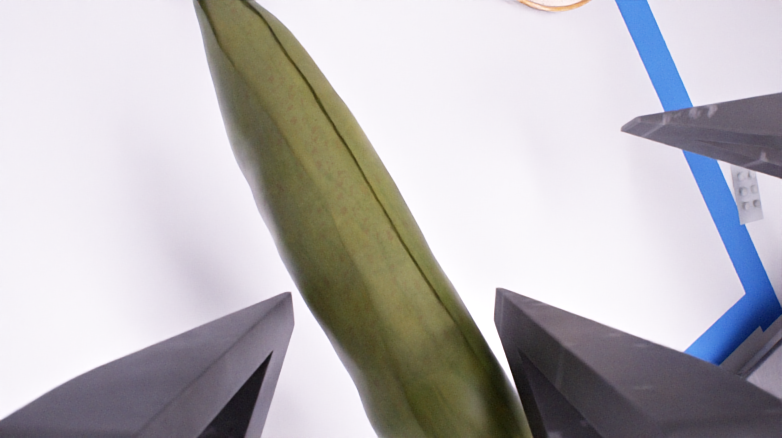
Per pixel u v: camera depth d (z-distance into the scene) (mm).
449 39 465
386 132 439
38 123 349
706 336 558
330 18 426
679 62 566
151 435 75
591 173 514
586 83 518
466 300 457
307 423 402
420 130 450
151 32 377
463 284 457
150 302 368
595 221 513
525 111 490
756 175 599
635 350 95
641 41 547
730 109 145
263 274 396
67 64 357
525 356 125
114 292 360
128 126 369
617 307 517
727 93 590
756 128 143
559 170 501
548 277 489
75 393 82
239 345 106
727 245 577
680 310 547
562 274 495
